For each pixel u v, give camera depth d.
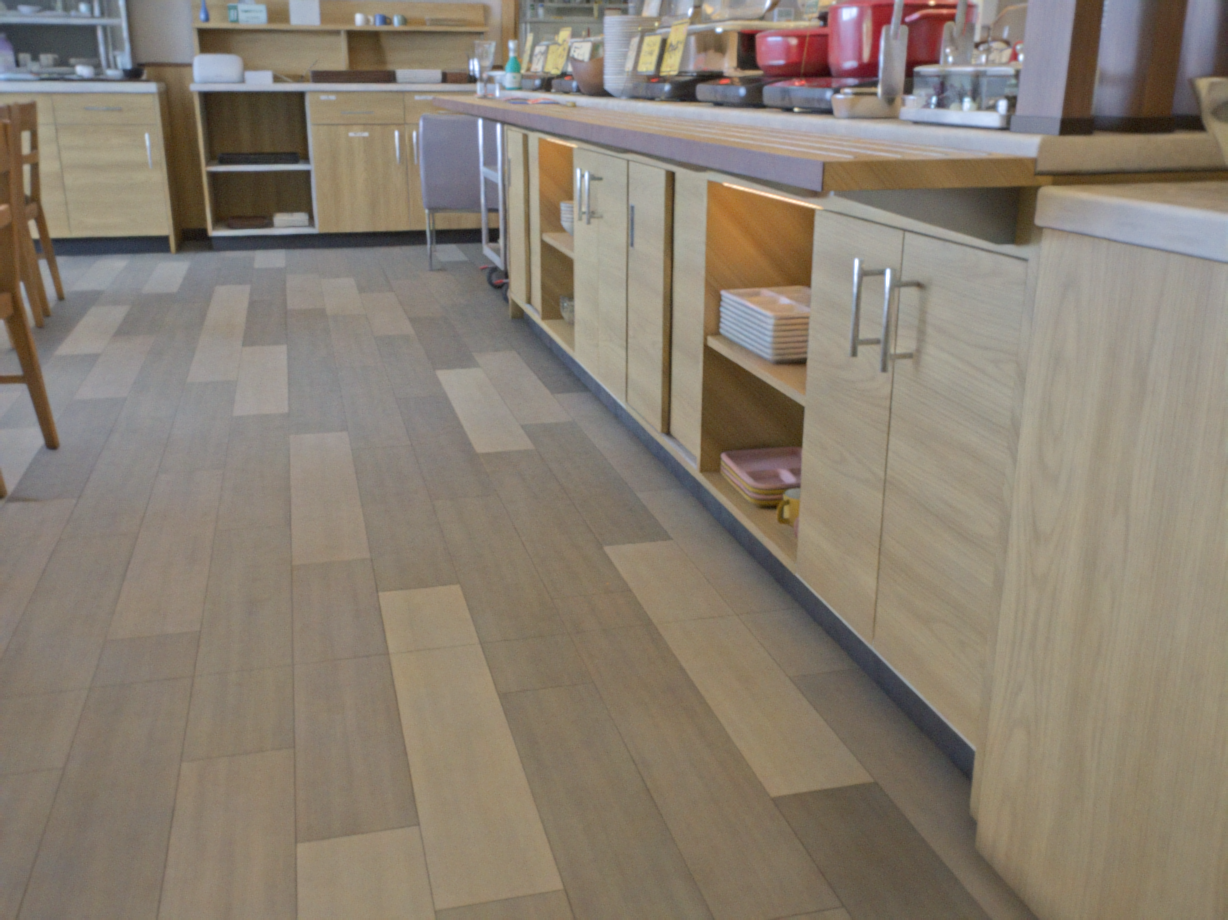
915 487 1.615
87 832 1.525
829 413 1.864
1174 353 1.087
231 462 2.962
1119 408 1.165
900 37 1.694
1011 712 1.390
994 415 1.417
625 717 1.793
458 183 5.695
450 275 5.699
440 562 2.359
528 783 1.632
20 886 1.426
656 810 1.568
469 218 6.653
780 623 2.100
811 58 2.227
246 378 3.774
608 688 1.877
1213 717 1.075
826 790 1.612
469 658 1.973
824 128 1.755
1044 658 1.318
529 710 1.812
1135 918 1.204
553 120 2.407
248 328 4.509
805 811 1.567
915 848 1.493
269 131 6.740
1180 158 1.307
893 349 1.646
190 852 1.485
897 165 1.228
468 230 6.739
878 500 1.724
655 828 1.531
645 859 1.471
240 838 1.511
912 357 1.596
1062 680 1.290
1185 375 1.076
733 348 2.315
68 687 1.882
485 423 3.295
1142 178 1.308
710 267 2.386
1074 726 1.275
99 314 4.758
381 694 1.859
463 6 6.792
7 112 4.199
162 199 6.238
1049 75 1.280
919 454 1.598
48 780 1.636
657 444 2.982
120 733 1.751
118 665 1.951
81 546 2.438
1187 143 1.304
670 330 2.719
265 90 6.673
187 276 5.646
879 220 1.658
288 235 6.508
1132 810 1.194
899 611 1.688
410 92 6.380
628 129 1.884
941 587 1.568
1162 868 1.158
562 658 1.973
